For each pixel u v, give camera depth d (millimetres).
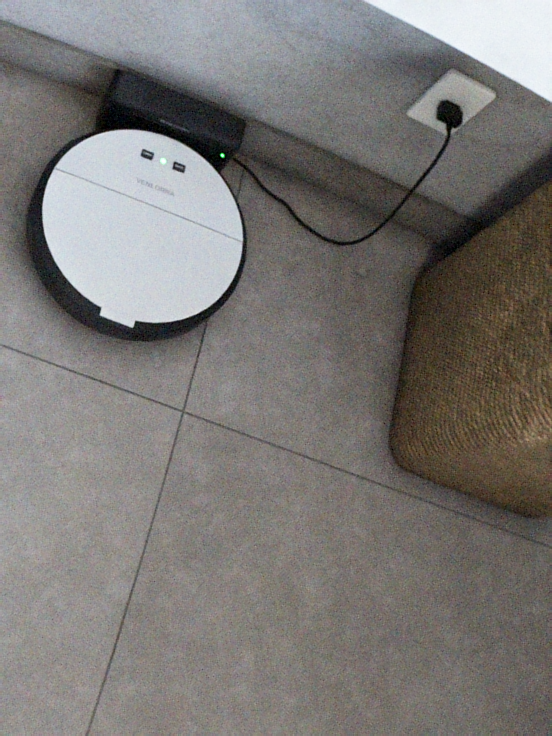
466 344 1146
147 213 1245
